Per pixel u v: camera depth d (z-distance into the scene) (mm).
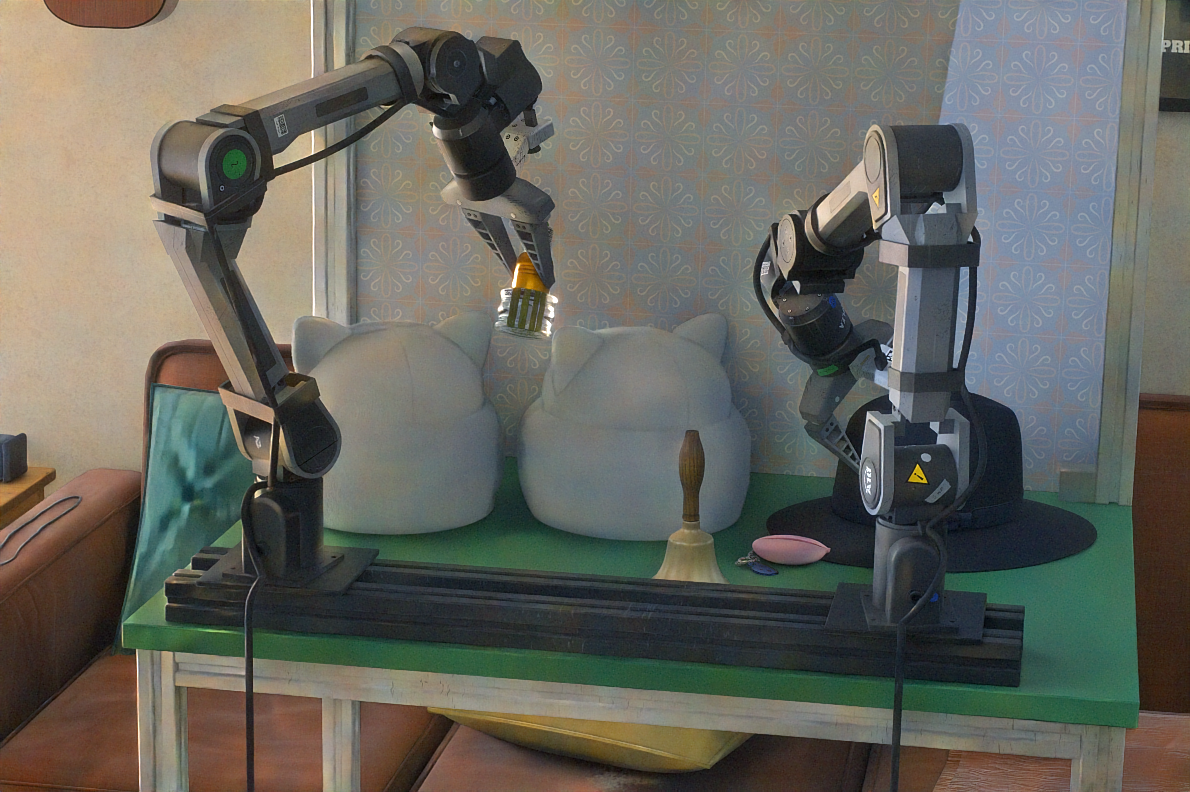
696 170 3000
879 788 3449
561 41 2995
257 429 2494
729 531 2834
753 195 2995
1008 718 2380
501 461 2878
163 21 4152
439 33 2519
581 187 3029
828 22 2936
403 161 3059
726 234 3011
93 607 3939
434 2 3011
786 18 2944
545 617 2440
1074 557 2765
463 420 2812
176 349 4066
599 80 2997
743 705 2422
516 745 3520
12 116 4231
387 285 3096
